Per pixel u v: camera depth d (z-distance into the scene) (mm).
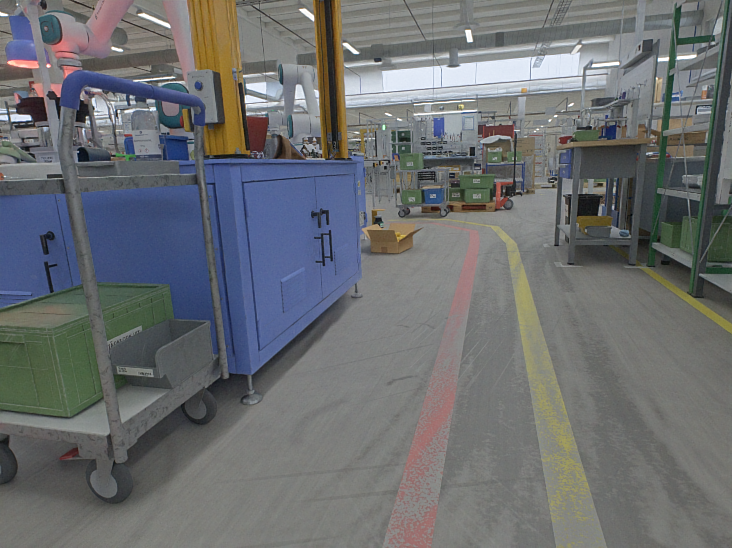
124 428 1073
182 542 1000
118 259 1578
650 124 3168
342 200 2448
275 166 1685
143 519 1071
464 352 1943
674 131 2911
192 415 1454
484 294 2789
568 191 11537
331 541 986
